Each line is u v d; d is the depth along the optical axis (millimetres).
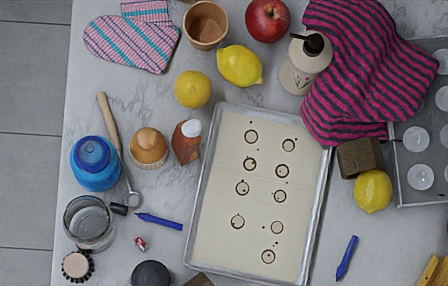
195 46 1570
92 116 1574
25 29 2521
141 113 1574
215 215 1552
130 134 1571
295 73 1503
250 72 1524
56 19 2524
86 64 1584
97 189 1524
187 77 1505
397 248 1549
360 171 1498
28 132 2492
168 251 1550
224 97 1576
